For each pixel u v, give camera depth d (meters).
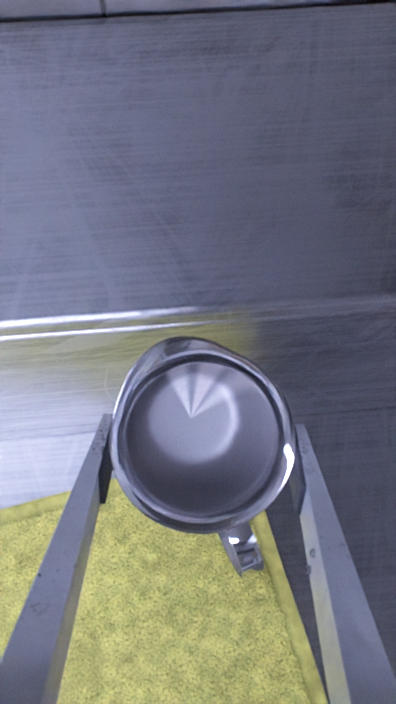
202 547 0.379
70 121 0.308
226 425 0.267
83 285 0.264
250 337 0.287
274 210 0.284
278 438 0.207
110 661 0.350
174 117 0.310
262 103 0.315
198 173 0.293
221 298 0.262
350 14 0.347
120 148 0.300
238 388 0.263
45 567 0.157
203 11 0.382
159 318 0.261
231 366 0.202
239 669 0.349
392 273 0.268
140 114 0.310
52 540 0.165
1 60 0.327
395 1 0.389
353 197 0.287
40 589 0.151
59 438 0.413
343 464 0.407
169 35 0.338
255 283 0.265
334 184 0.291
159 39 0.336
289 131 0.306
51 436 0.414
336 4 0.386
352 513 0.393
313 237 0.277
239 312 0.263
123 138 0.303
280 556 0.380
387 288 0.265
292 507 0.394
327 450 0.411
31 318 0.257
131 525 0.384
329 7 0.373
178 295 0.262
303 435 0.211
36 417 0.375
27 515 0.386
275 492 0.203
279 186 0.290
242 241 0.275
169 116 0.310
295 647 0.354
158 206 0.284
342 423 0.420
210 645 0.354
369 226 0.280
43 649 0.137
